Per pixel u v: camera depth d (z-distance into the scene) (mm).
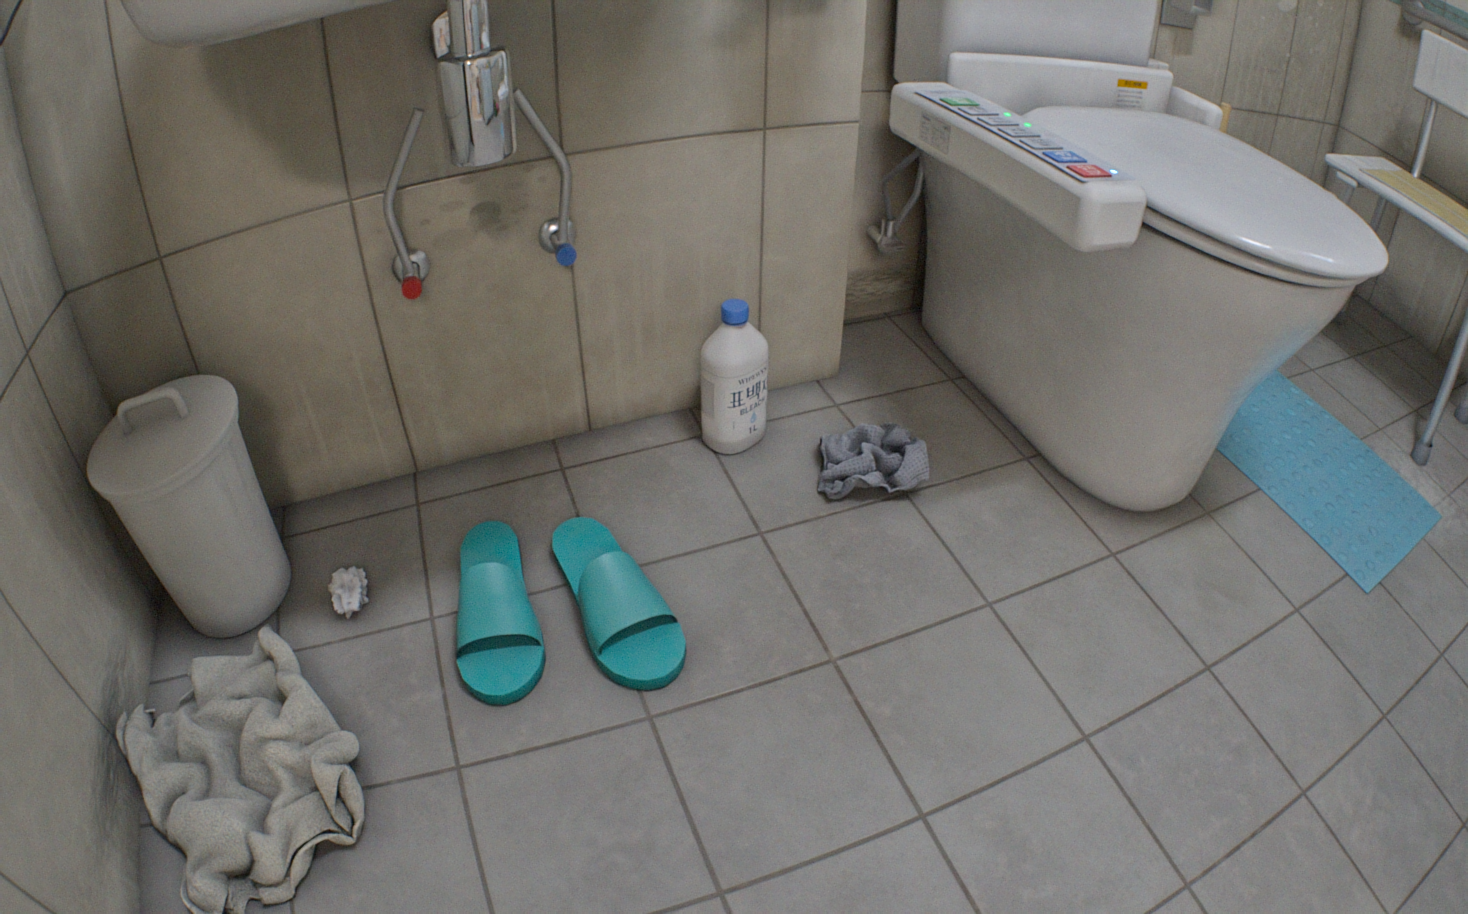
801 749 760
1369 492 1047
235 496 757
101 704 621
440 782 713
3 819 379
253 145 709
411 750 737
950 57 905
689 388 1149
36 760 462
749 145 951
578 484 1044
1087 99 1002
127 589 760
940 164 1054
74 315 706
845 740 767
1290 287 668
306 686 721
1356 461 1108
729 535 980
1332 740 720
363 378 941
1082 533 986
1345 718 740
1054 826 684
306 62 682
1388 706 743
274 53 659
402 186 817
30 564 542
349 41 689
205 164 694
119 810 584
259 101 683
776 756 754
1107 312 854
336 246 825
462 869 645
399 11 692
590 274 982
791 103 933
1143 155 773
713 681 820
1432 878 554
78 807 507
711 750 758
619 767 740
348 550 942
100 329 734
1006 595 909
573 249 886
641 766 742
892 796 719
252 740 659
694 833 689
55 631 564
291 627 843
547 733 765
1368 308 1586
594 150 883
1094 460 1005
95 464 665
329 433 965
